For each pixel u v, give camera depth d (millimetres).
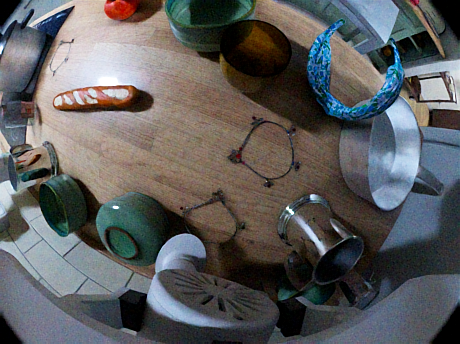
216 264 289
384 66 881
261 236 275
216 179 251
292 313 52
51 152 223
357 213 272
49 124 219
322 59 192
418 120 1053
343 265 174
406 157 202
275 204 262
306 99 224
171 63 210
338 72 211
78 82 205
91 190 254
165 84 218
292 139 239
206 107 227
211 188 254
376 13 131
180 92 221
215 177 250
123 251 200
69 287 143
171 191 255
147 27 190
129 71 209
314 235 183
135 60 205
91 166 243
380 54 792
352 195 262
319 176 252
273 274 299
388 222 285
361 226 280
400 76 84
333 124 233
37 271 111
